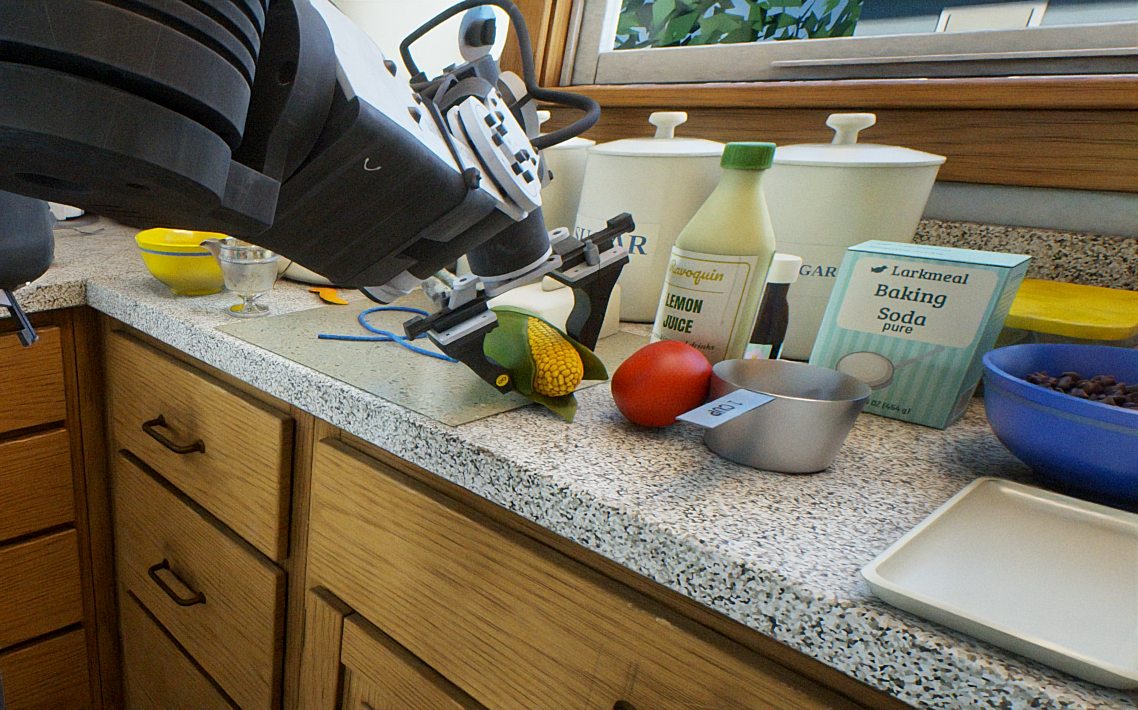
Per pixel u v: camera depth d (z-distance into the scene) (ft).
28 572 4.100
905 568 1.310
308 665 2.774
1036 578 1.285
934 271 1.803
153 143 0.596
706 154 2.481
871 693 1.351
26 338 2.230
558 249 1.912
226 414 2.870
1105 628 1.167
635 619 1.633
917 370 1.872
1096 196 2.288
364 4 3.010
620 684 1.699
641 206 2.593
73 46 0.553
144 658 4.167
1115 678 1.054
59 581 4.219
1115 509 1.426
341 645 2.587
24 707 4.411
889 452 1.767
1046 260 2.361
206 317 2.964
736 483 1.652
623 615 1.655
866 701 1.361
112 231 4.849
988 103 2.334
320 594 2.644
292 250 0.988
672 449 1.811
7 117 0.566
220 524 3.182
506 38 3.714
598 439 1.871
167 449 3.359
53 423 3.936
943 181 2.535
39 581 4.155
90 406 4.004
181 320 2.952
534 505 1.747
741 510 1.550
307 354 2.508
